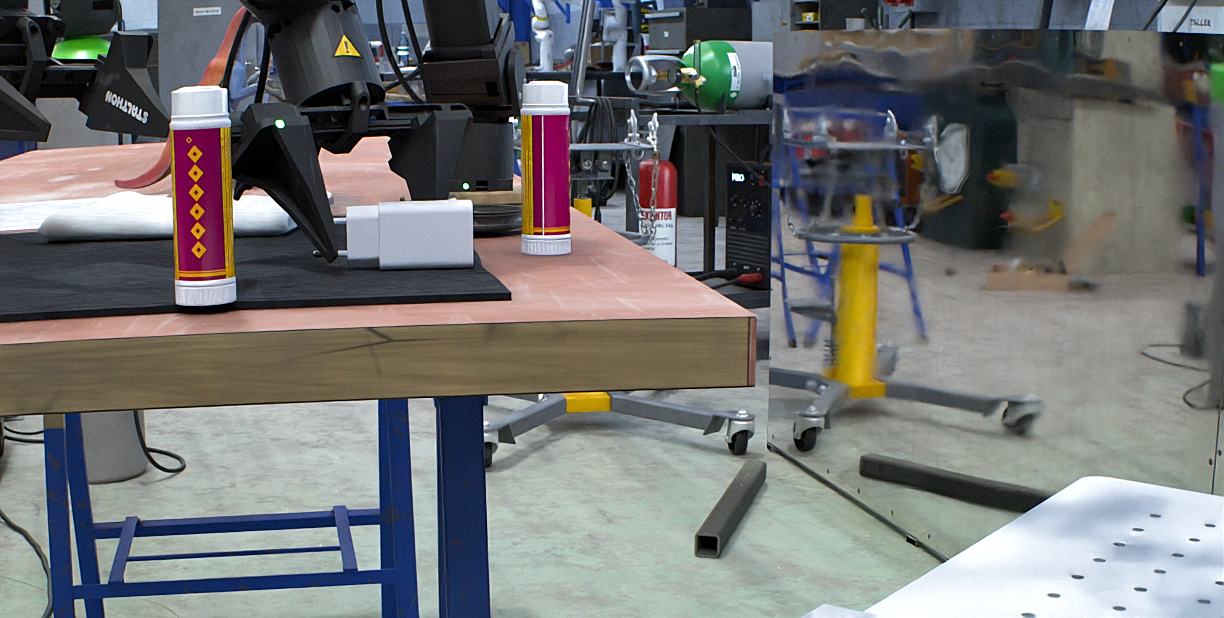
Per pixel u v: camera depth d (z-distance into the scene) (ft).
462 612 3.688
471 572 3.690
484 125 4.372
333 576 7.583
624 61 36.600
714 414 13.054
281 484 12.350
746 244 17.351
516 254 3.319
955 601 1.786
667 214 16.152
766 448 13.368
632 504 11.739
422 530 11.136
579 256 3.279
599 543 10.817
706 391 15.620
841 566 10.285
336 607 9.591
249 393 2.449
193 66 47.086
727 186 17.499
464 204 2.939
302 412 14.839
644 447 13.420
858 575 10.102
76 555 10.594
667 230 16.196
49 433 7.361
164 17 46.620
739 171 17.263
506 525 11.241
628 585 9.962
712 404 15.043
